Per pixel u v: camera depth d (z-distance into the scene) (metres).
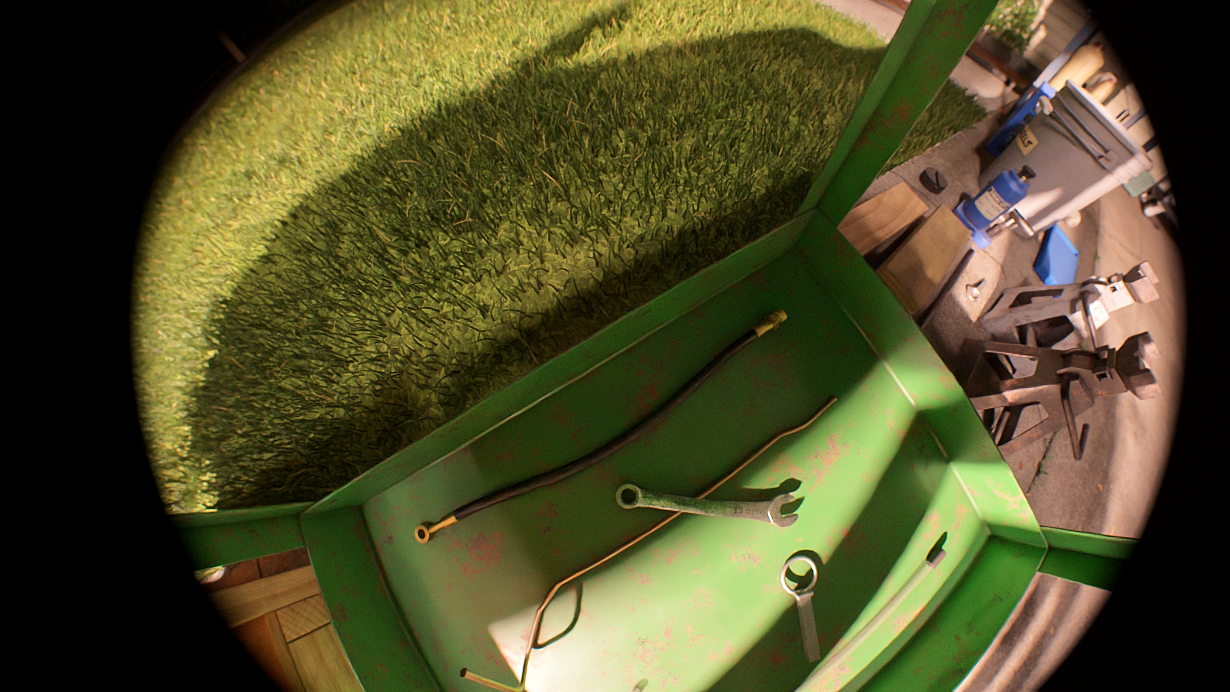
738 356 0.295
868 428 0.266
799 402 0.277
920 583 0.200
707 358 0.294
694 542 0.231
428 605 0.193
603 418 0.272
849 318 0.311
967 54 1.221
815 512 0.237
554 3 1.032
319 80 0.982
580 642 0.192
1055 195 0.418
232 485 0.296
